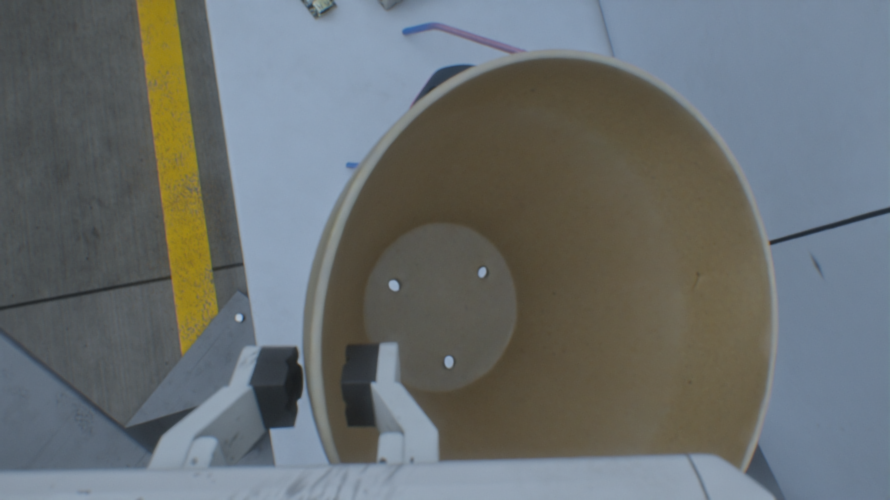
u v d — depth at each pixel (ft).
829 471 1.215
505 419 0.899
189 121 4.835
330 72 1.534
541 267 0.962
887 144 0.825
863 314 0.961
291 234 1.453
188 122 4.833
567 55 0.587
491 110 0.712
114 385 4.438
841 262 0.961
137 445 1.397
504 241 0.967
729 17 1.100
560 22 1.612
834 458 1.182
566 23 1.613
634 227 0.849
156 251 4.634
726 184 0.711
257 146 1.485
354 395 0.495
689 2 1.214
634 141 0.750
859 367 1.017
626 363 0.871
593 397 0.878
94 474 0.383
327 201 1.474
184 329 4.547
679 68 1.296
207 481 0.376
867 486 1.120
